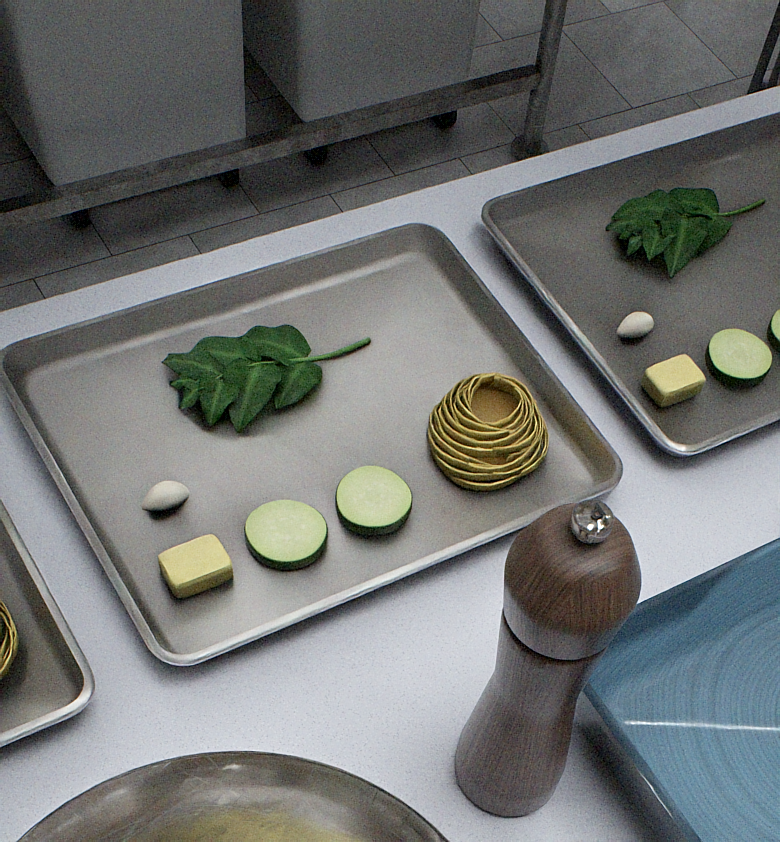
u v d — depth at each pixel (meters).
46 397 0.615
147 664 0.556
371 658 0.575
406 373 0.658
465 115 2.224
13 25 1.614
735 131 0.774
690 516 0.644
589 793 0.558
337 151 2.128
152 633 0.541
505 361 0.671
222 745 0.542
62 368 0.625
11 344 0.606
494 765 0.506
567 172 0.760
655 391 0.666
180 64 1.769
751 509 0.652
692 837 0.492
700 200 0.746
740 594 0.583
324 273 0.676
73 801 0.423
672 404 0.674
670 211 0.729
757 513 0.651
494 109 2.244
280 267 0.658
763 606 0.605
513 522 0.599
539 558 0.387
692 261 0.734
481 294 0.674
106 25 1.659
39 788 0.521
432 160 2.153
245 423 0.619
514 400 0.624
